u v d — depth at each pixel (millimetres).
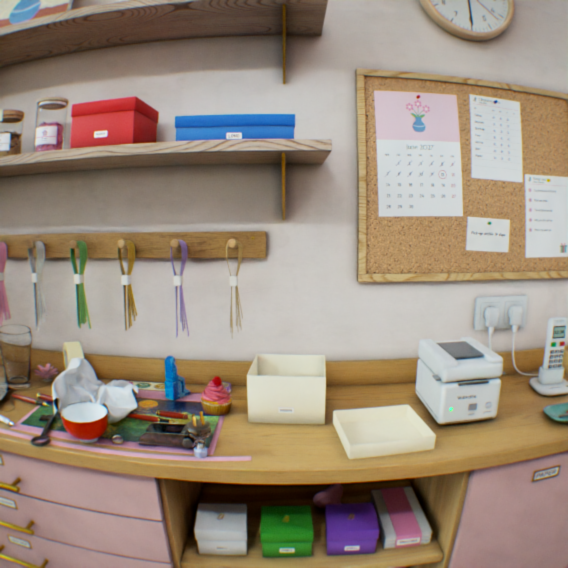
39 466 717
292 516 861
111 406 832
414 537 817
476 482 728
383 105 1061
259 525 925
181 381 1018
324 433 838
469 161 1073
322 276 1100
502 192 1079
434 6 1012
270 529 812
